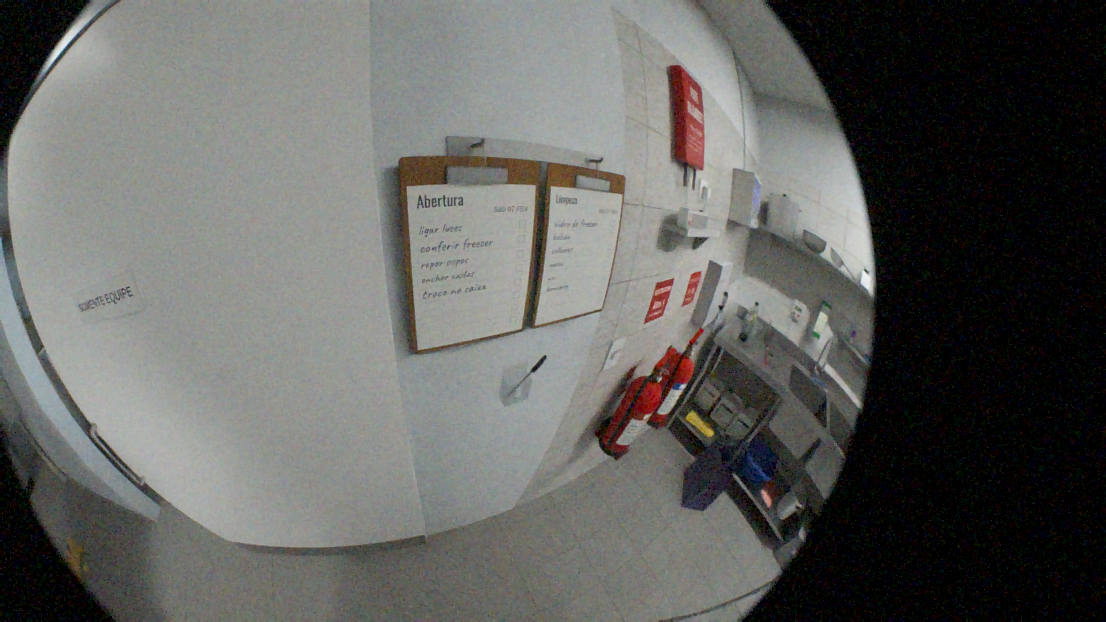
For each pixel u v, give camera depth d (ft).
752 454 2.080
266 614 1.596
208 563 2.068
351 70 0.755
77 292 0.620
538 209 1.381
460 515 3.273
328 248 1.051
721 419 3.315
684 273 2.178
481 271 1.387
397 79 0.930
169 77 0.482
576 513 3.453
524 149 1.197
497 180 1.164
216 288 0.972
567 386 2.246
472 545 3.277
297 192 0.919
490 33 0.881
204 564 2.003
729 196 1.994
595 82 1.083
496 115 1.101
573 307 1.698
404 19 0.782
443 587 2.579
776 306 2.372
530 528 3.408
